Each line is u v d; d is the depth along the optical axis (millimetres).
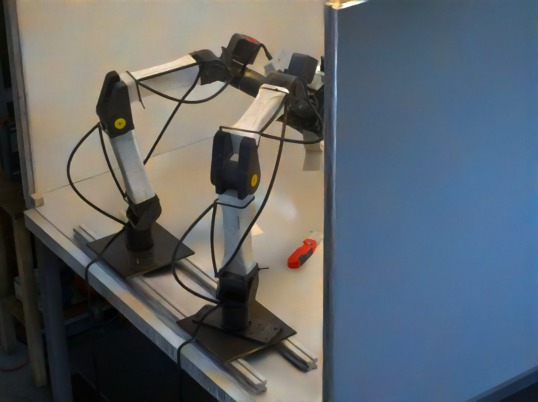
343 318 2733
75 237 3673
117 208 3807
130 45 3852
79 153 3899
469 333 2985
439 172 2723
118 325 4662
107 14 3767
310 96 3271
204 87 4060
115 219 3524
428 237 2781
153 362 4091
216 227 3716
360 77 2500
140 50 3878
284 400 3091
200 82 3378
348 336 2763
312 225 3717
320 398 3095
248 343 3212
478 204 2830
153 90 3289
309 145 3430
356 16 2436
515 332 3080
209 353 3233
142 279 3455
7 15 3579
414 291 2823
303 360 3169
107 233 3698
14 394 4352
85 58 3784
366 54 2486
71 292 4376
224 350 3190
